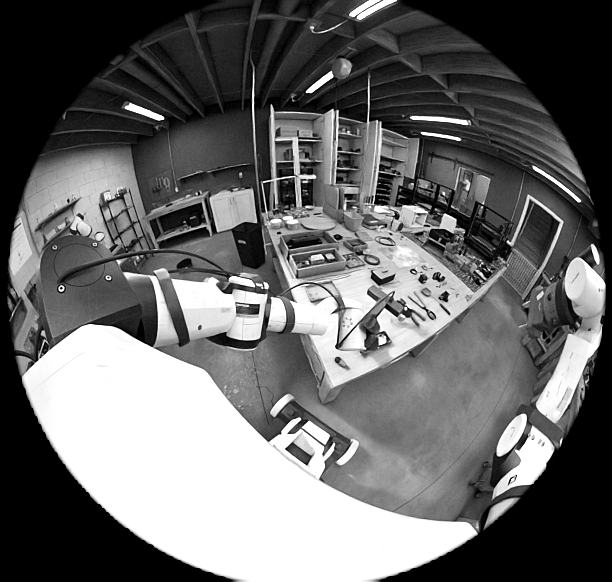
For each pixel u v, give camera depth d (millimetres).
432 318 689
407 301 791
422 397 1004
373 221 1511
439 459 560
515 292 1892
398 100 1366
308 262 1010
